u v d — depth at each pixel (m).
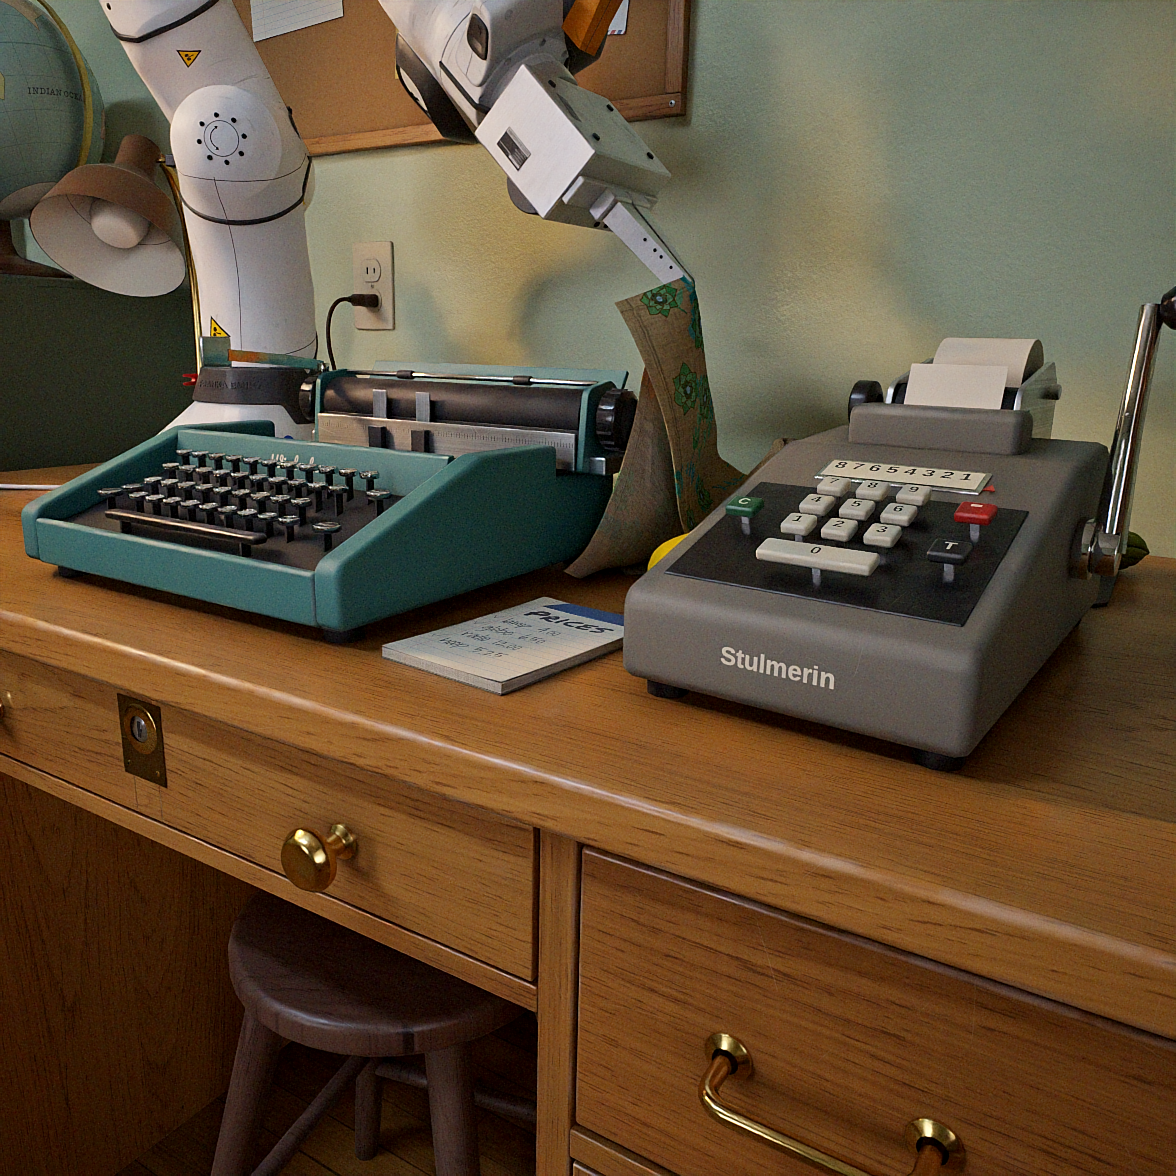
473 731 0.434
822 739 0.434
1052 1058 0.331
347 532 0.598
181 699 0.517
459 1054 0.729
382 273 1.282
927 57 0.896
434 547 0.587
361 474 0.625
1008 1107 0.343
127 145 1.068
